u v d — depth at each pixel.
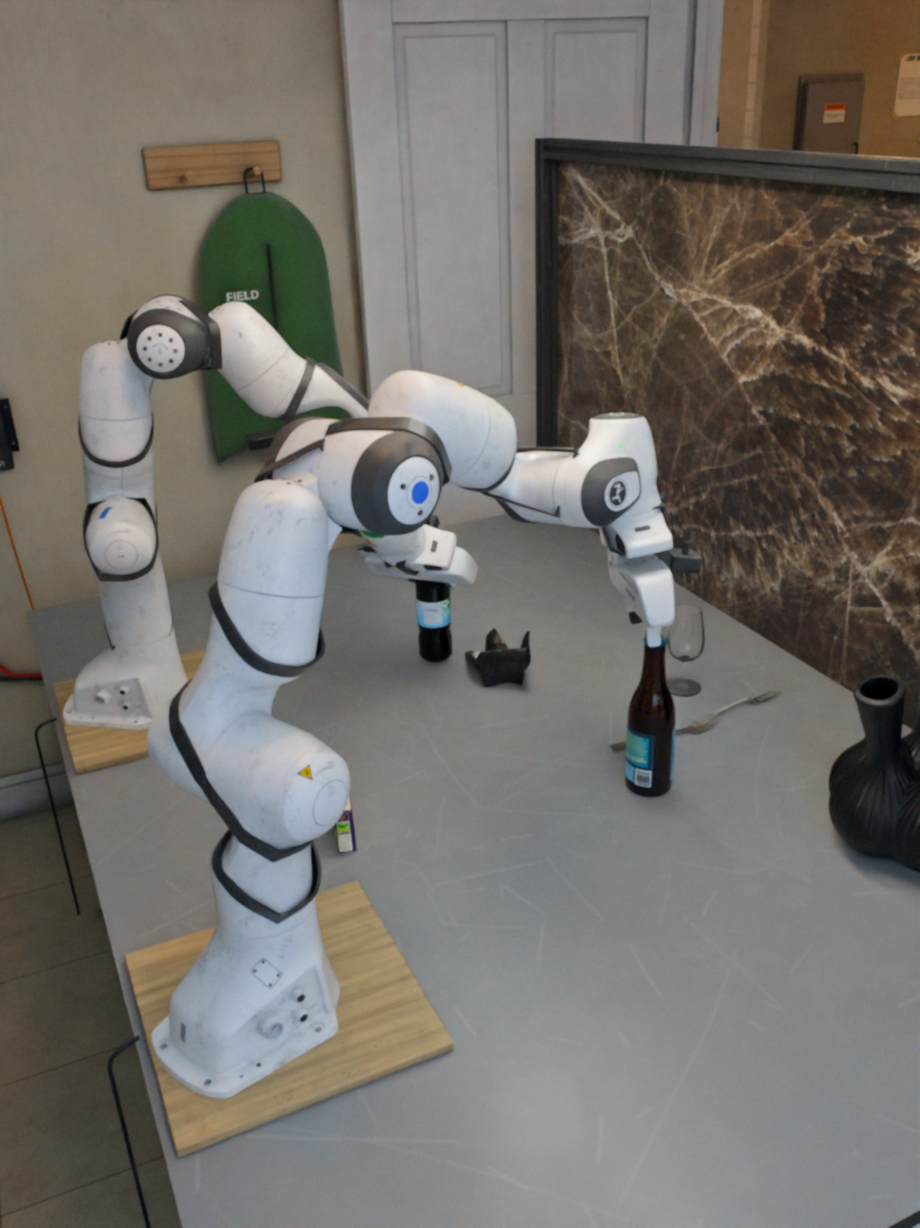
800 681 1.964
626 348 2.337
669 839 1.576
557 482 1.415
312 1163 1.126
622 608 2.257
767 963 1.352
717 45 2.892
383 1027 1.267
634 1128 1.149
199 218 2.646
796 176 1.724
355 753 1.808
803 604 1.991
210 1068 1.202
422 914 1.454
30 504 2.752
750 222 1.901
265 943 1.208
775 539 2.024
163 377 1.630
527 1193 1.087
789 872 1.502
